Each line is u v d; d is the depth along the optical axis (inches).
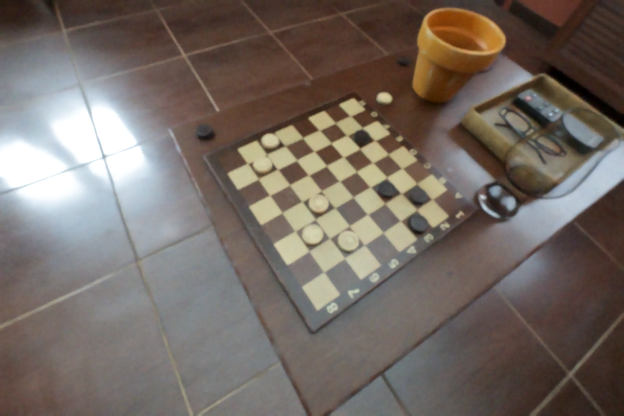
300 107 21.53
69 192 34.87
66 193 34.78
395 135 20.12
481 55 18.01
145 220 33.74
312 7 60.02
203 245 32.75
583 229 37.22
